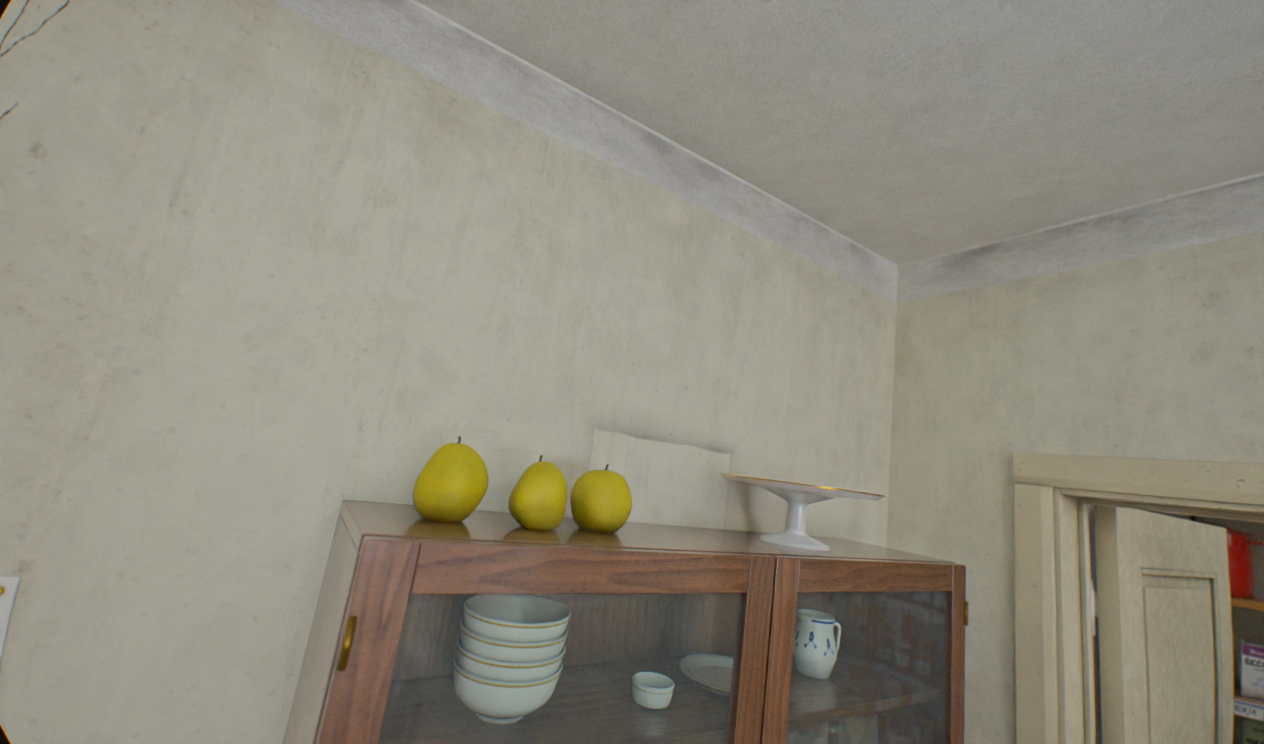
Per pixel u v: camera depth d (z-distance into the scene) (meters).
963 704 1.000
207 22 0.703
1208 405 0.971
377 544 0.490
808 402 1.294
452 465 0.649
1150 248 1.090
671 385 1.071
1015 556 1.154
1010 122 0.944
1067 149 0.992
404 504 0.763
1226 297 0.982
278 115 0.738
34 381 0.586
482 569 0.541
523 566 0.564
